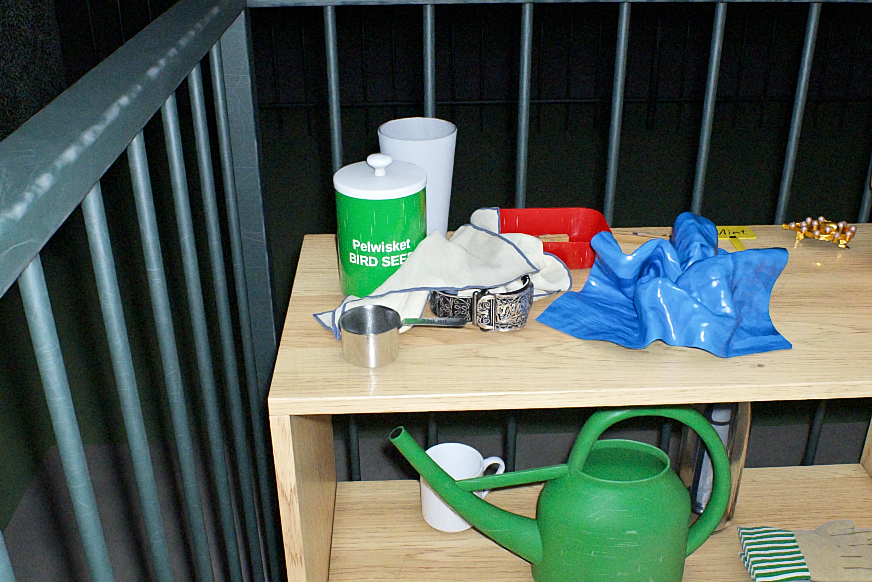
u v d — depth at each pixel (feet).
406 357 2.794
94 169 1.612
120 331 1.950
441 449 3.967
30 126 1.643
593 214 3.508
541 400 2.631
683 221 3.040
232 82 3.408
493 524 3.454
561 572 3.451
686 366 2.734
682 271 2.956
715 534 3.855
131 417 2.046
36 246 1.348
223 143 3.200
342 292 3.161
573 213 3.532
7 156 1.491
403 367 2.743
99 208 1.824
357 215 2.945
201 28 2.513
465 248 3.306
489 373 2.709
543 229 3.545
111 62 2.096
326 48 3.416
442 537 3.861
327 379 2.686
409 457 3.316
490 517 3.450
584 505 3.323
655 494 3.317
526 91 3.512
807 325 2.951
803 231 3.494
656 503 3.316
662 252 2.957
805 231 3.490
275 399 2.598
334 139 3.572
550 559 3.466
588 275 3.293
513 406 2.637
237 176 3.578
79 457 1.676
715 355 2.789
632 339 2.824
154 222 2.221
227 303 3.112
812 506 4.004
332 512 3.953
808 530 3.754
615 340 2.795
